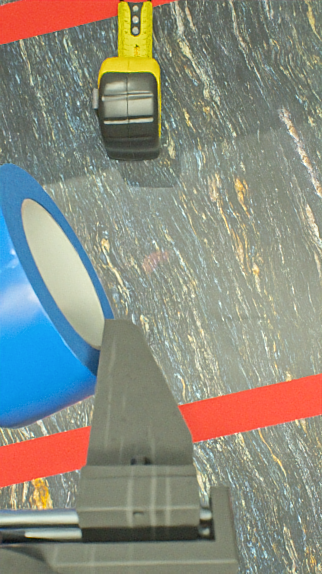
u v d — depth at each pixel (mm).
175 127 438
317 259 431
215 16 442
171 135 438
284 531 422
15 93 442
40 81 442
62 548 120
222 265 432
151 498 124
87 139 439
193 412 427
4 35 445
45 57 443
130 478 129
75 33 444
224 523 125
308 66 438
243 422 426
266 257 432
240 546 422
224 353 429
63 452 428
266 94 438
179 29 442
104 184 437
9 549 120
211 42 441
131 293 433
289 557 421
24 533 138
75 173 438
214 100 438
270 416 426
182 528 130
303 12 440
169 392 162
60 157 439
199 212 435
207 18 442
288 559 421
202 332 430
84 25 444
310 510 422
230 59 440
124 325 190
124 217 436
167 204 435
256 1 441
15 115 442
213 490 133
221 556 119
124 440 146
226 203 434
